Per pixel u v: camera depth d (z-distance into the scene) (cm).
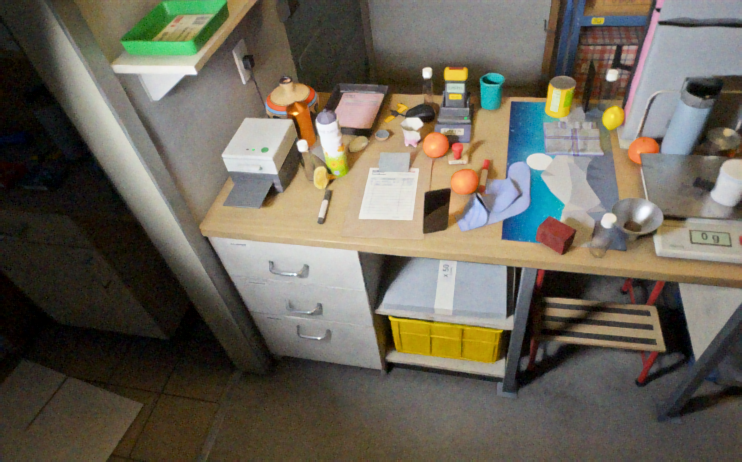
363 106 172.3
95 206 144.8
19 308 213.0
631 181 136.0
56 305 200.5
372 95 176.2
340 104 174.6
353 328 166.1
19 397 201.5
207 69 139.9
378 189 143.7
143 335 204.9
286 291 157.3
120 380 202.6
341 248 134.1
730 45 119.3
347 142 160.7
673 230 118.4
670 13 121.5
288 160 147.5
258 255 145.5
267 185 142.4
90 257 164.4
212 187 147.6
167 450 181.4
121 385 201.2
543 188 137.5
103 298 186.6
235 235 139.7
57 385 203.2
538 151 147.9
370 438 176.7
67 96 105.9
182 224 133.2
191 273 150.5
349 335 170.3
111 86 104.9
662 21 122.6
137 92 113.9
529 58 297.0
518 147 150.0
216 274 152.1
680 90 129.2
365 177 147.9
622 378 181.7
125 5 108.0
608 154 143.9
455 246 127.2
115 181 124.4
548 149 147.5
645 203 120.1
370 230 133.4
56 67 100.5
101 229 162.1
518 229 128.6
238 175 144.8
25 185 151.8
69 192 150.4
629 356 186.9
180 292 207.1
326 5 227.4
